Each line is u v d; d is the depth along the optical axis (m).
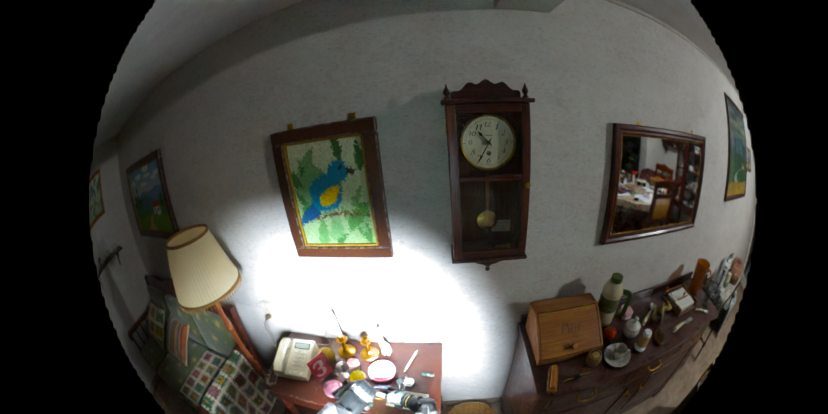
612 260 0.967
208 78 0.807
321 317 1.181
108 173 0.848
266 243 1.055
